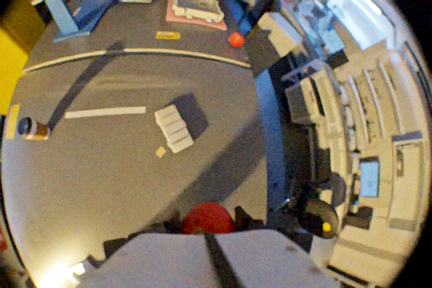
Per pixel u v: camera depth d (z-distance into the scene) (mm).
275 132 1631
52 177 229
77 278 148
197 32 463
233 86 468
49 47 234
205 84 431
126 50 363
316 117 1317
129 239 69
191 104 405
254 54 1239
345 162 907
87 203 263
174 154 369
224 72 466
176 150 372
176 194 354
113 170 308
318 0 967
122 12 364
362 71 858
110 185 298
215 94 437
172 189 353
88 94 303
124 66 351
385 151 646
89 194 271
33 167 199
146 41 386
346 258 710
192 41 446
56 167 240
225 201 395
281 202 1529
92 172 285
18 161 168
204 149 398
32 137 168
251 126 466
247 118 465
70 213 233
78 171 269
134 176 325
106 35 335
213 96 434
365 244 591
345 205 838
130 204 308
